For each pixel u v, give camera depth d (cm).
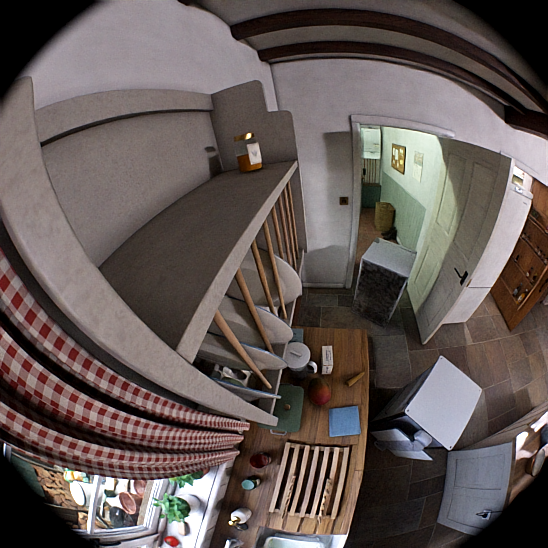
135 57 12.5
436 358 147.6
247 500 42.2
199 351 27.0
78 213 16.1
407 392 98.0
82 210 16.7
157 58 17.5
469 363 125.5
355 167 144.8
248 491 46.3
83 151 13.7
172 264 16.3
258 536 27.9
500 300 150.4
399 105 93.8
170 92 24.4
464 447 62.2
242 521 28.7
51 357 9.5
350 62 78.2
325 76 93.6
